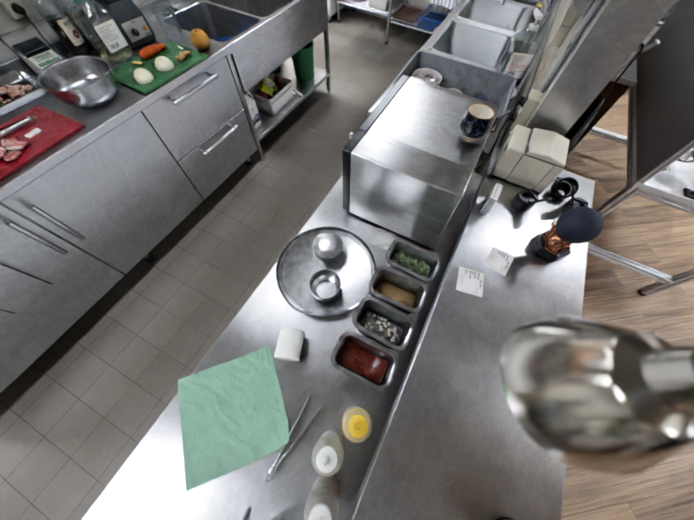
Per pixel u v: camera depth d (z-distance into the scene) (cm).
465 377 62.7
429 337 66.7
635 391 19.7
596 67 73.4
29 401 141.7
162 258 184.9
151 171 149.8
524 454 56.0
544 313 71.1
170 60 139.8
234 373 74.5
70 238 128.8
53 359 151.8
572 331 25.4
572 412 22.6
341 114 269.6
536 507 52.0
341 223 100.7
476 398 60.6
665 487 135.7
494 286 74.2
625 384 20.1
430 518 50.5
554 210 88.4
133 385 147.3
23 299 122.5
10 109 120.4
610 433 21.0
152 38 153.6
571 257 79.9
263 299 85.3
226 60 161.7
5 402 141.1
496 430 57.8
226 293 174.8
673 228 217.1
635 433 19.9
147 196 153.8
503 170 91.1
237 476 64.0
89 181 125.9
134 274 178.4
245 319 82.0
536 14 126.0
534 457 55.8
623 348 21.3
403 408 59.1
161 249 188.2
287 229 200.7
